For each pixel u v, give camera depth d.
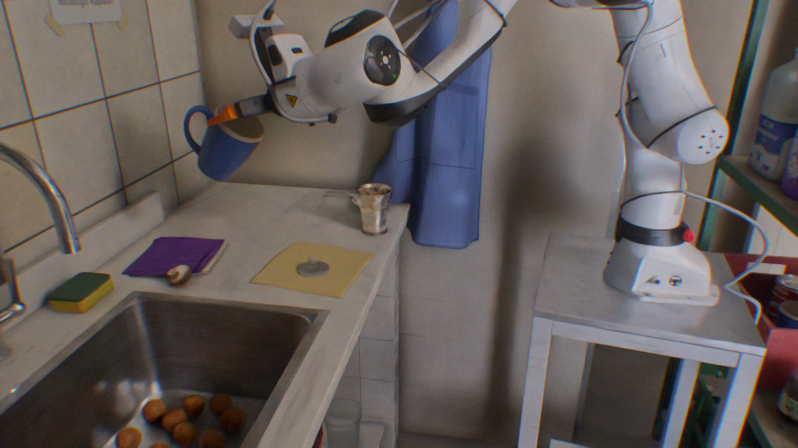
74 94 1.092
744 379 1.007
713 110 0.955
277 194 1.574
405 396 1.893
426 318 1.758
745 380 1.007
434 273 1.691
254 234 1.327
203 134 1.582
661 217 1.083
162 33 1.358
